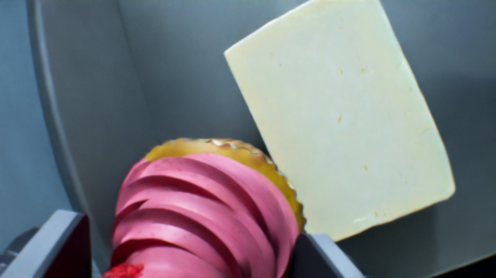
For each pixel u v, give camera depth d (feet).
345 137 0.343
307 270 0.203
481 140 0.367
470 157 0.377
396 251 0.433
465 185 0.384
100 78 0.429
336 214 0.359
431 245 0.413
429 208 0.408
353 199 0.350
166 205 0.193
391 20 0.388
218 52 0.482
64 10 0.375
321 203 0.364
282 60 0.354
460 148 0.381
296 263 0.223
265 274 0.189
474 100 0.363
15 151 0.356
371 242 0.445
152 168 0.230
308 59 0.344
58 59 0.348
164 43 0.512
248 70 0.369
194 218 0.177
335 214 0.360
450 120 0.381
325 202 0.362
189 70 0.504
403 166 0.325
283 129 0.366
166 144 0.266
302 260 0.214
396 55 0.309
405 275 0.432
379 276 0.447
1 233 0.294
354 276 0.166
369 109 0.329
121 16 0.537
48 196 0.394
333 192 0.357
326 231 0.366
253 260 0.188
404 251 0.429
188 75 0.506
